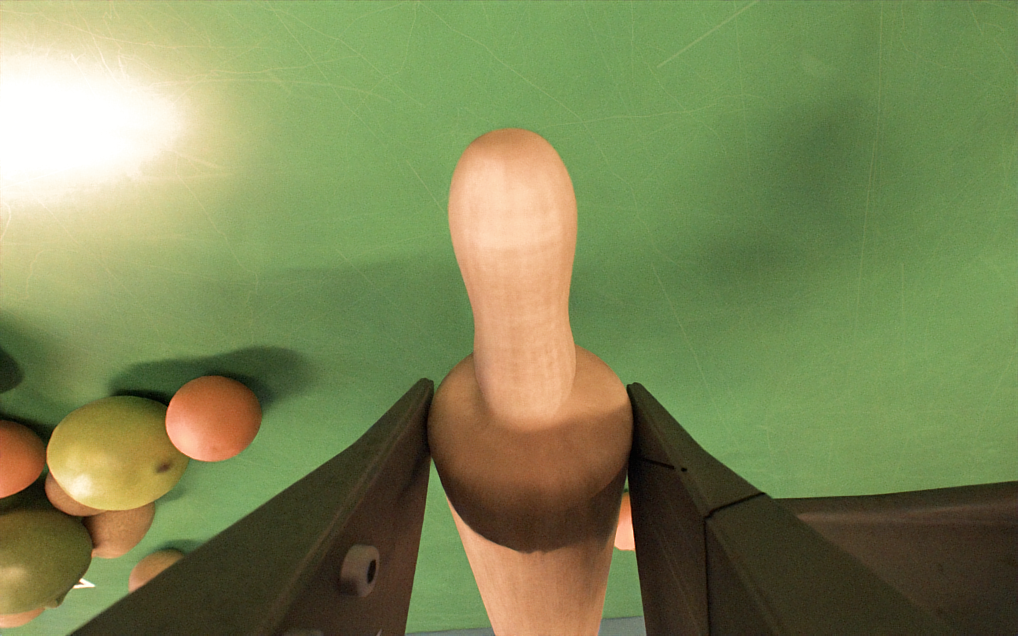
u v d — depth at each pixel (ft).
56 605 1.027
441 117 0.648
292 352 0.946
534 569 0.323
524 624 0.418
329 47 0.580
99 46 0.562
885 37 0.618
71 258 0.760
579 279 0.868
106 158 0.654
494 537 0.299
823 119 0.689
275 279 0.818
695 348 1.027
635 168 0.722
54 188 0.678
